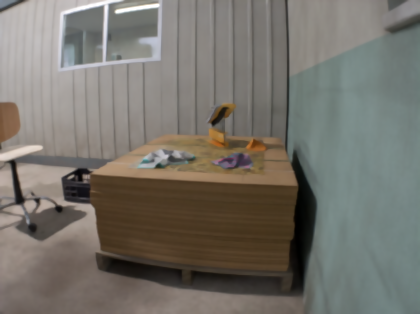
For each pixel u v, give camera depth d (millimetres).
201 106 2962
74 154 3383
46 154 3478
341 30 761
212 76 2862
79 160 3378
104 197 1320
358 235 603
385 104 480
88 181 2631
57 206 2082
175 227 1294
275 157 1630
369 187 563
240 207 1214
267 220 1206
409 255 341
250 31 2684
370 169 564
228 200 1220
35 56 3184
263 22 2644
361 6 551
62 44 3101
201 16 2737
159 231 1313
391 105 451
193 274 1376
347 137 758
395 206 421
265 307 1168
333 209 876
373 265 480
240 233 1246
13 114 1975
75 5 2921
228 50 2777
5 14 3130
